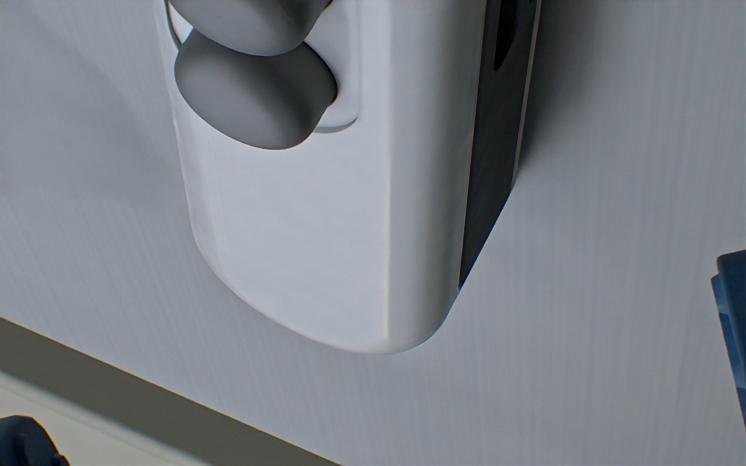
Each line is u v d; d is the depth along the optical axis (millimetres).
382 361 322
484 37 187
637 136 226
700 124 218
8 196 338
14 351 523
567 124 231
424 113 187
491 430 326
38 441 159
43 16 272
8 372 520
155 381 387
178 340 360
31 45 282
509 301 280
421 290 224
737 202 228
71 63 281
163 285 340
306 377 345
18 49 285
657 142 226
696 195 231
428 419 335
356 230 213
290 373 347
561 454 320
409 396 330
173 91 207
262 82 183
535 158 242
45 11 271
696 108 216
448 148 196
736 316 140
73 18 268
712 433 286
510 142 227
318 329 243
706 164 225
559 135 234
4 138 317
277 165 208
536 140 238
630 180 236
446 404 325
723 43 203
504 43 202
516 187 250
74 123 299
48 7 269
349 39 181
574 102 227
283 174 210
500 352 297
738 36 201
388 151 194
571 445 315
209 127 208
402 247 213
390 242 212
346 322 237
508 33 201
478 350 300
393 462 362
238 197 220
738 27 200
